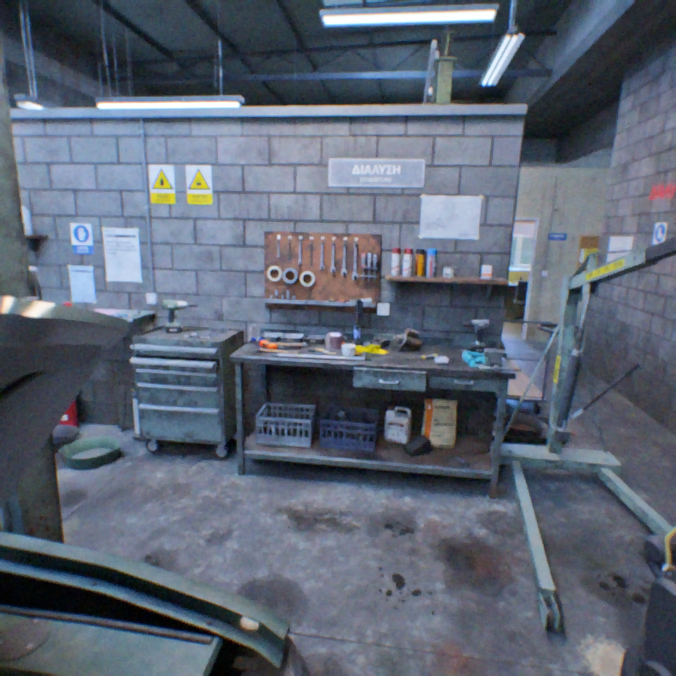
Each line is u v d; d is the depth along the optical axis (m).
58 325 0.629
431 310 3.542
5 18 5.640
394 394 3.727
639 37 4.890
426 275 3.486
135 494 3.078
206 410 3.392
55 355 0.726
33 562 1.169
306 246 3.546
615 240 5.650
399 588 2.318
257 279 3.674
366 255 3.500
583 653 1.981
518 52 7.458
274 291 3.657
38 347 0.676
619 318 5.443
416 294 3.532
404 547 2.624
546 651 1.986
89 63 7.143
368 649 1.973
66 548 1.198
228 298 3.741
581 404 4.974
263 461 3.564
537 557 2.345
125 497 3.041
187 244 3.692
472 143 3.251
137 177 3.625
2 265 1.844
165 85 8.697
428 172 3.331
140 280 3.805
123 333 0.801
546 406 4.888
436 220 3.392
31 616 1.105
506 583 2.370
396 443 3.499
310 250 3.549
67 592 1.286
